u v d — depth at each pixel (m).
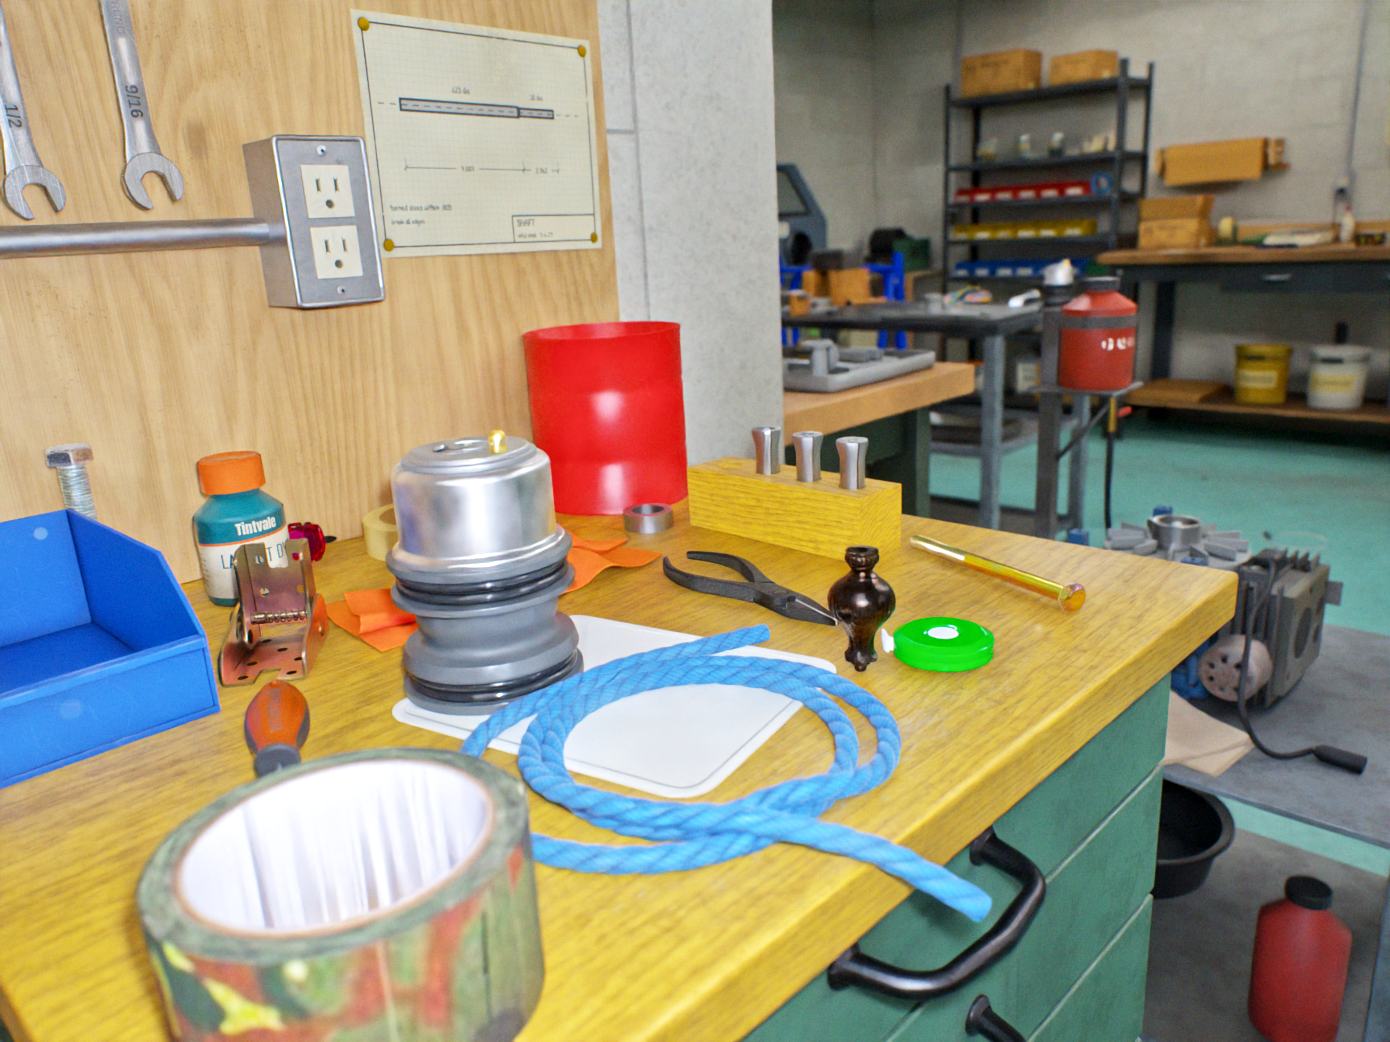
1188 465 4.572
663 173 0.985
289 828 0.328
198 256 0.683
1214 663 1.059
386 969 0.253
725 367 1.089
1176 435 5.164
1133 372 5.618
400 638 0.586
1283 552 1.129
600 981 0.311
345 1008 0.251
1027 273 5.589
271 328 0.724
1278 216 4.973
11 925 0.354
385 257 0.776
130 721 0.480
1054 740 0.460
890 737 0.425
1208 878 1.358
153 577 0.527
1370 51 4.573
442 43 0.781
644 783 0.417
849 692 0.472
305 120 0.718
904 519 0.765
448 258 0.815
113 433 0.663
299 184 0.674
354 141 0.696
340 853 0.340
